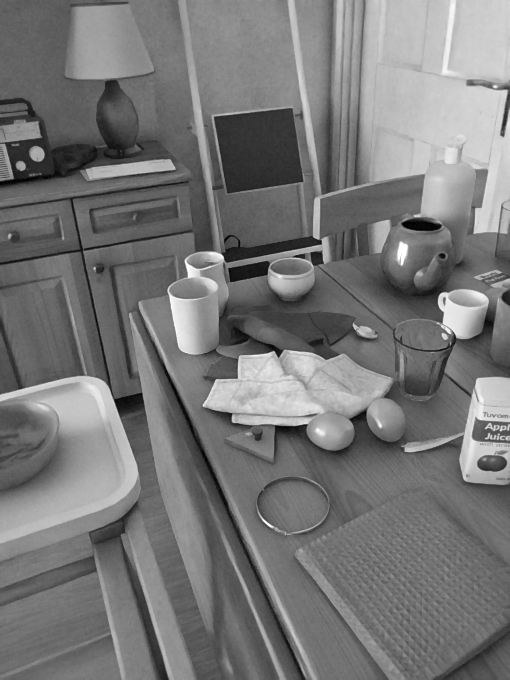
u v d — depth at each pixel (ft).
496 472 2.074
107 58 4.991
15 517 2.039
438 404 2.516
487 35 4.720
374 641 1.605
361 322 3.133
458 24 4.997
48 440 2.316
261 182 6.203
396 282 3.328
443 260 2.937
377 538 1.899
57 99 5.760
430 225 3.424
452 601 1.694
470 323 2.863
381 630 1.631
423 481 2.138
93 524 2.024
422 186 4.043
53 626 4.331
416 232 3.192
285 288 3.256
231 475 2.198
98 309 5.454
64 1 5.391
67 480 2.183
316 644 1.630
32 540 1.949
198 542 2.711
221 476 2.199
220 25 5.978
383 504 2.021
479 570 1.782
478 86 4.917
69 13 5.450
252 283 3.581
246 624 1.958
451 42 5.148
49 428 2.332
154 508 5.271
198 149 6.515
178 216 5.320
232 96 6.369
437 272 3.045
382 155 6.518
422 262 3.188
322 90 6.710
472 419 2.029
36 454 2.069
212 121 5.971
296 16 6.014
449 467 2.194
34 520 2.025
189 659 1.653
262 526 1.988
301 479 2.158
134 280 5.448
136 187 4.997
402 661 1.550
